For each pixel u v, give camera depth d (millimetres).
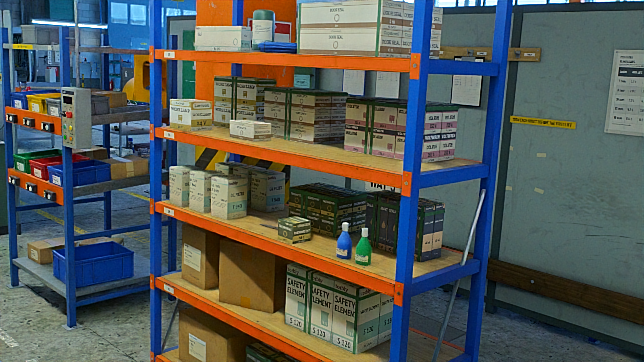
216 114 3046
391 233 2333
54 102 3628
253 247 2662
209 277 2915
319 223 2559
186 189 2897
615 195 3619
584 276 3791
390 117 2265
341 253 2233
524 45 3914
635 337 3618
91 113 3710
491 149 2230
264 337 2498
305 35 2298
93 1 18962
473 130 4221
